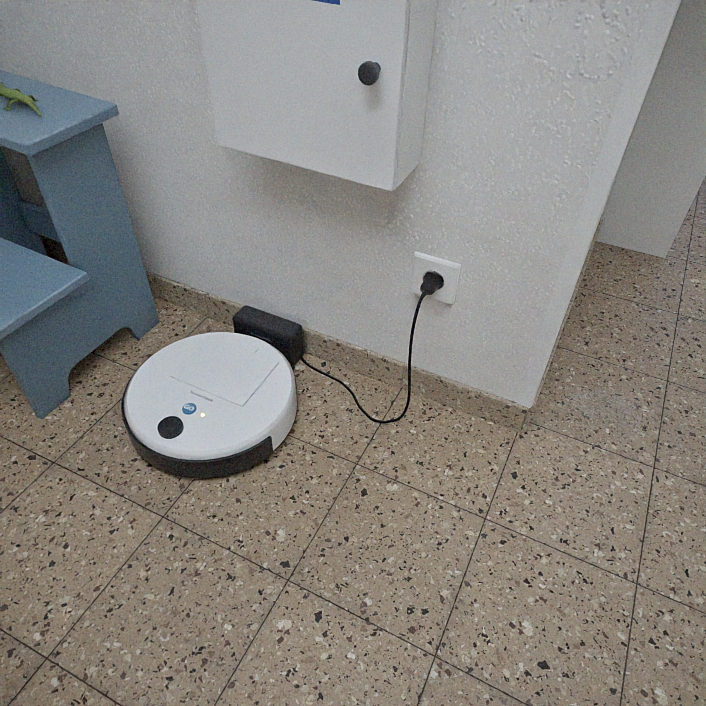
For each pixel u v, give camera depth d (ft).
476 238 3.088
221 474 3.449
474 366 3.671
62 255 4.941
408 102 2.538
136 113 3.609
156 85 3.405
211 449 3.348
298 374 4.153
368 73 2.332
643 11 2.187
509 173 2.788
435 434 3.798
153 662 2.802
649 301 4.823
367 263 3.532
